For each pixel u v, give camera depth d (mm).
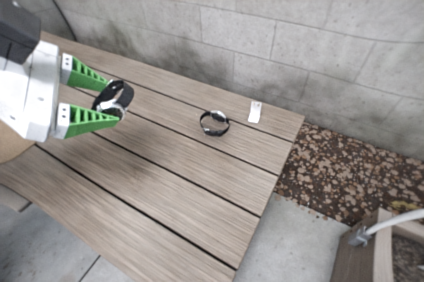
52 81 285
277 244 923
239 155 535
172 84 713
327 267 861
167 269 394
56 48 321
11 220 1030
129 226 443
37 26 240
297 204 1021
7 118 256
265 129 582
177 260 402
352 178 1090
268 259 890
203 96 672
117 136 588
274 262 882
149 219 450
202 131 587
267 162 520
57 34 1780
